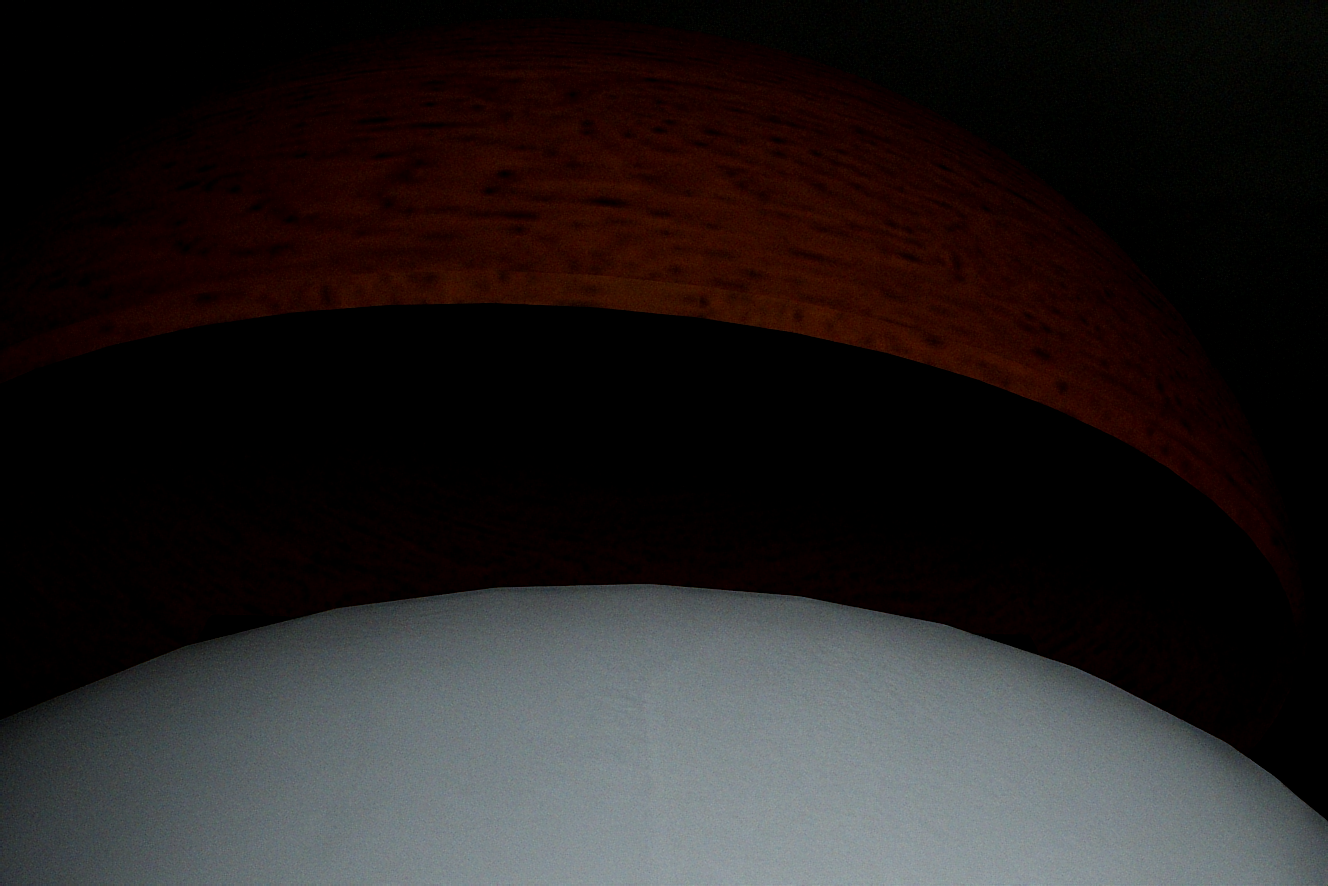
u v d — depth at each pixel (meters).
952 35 0.155
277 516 0.182
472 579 0.198
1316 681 0.201
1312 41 0.156
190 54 0.155
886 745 0.055
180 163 0.108
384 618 0.063
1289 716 0.204
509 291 0.098
